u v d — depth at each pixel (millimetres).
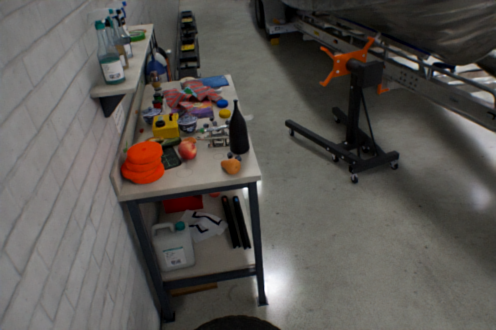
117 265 1449
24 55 941
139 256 1814
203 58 5922
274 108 4221
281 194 2926
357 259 2334
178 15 8762
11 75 864
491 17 2696
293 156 3367
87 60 1445
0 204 750
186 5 9725
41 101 999
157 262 2034
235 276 1961
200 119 2098
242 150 1741
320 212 2720
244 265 1976
